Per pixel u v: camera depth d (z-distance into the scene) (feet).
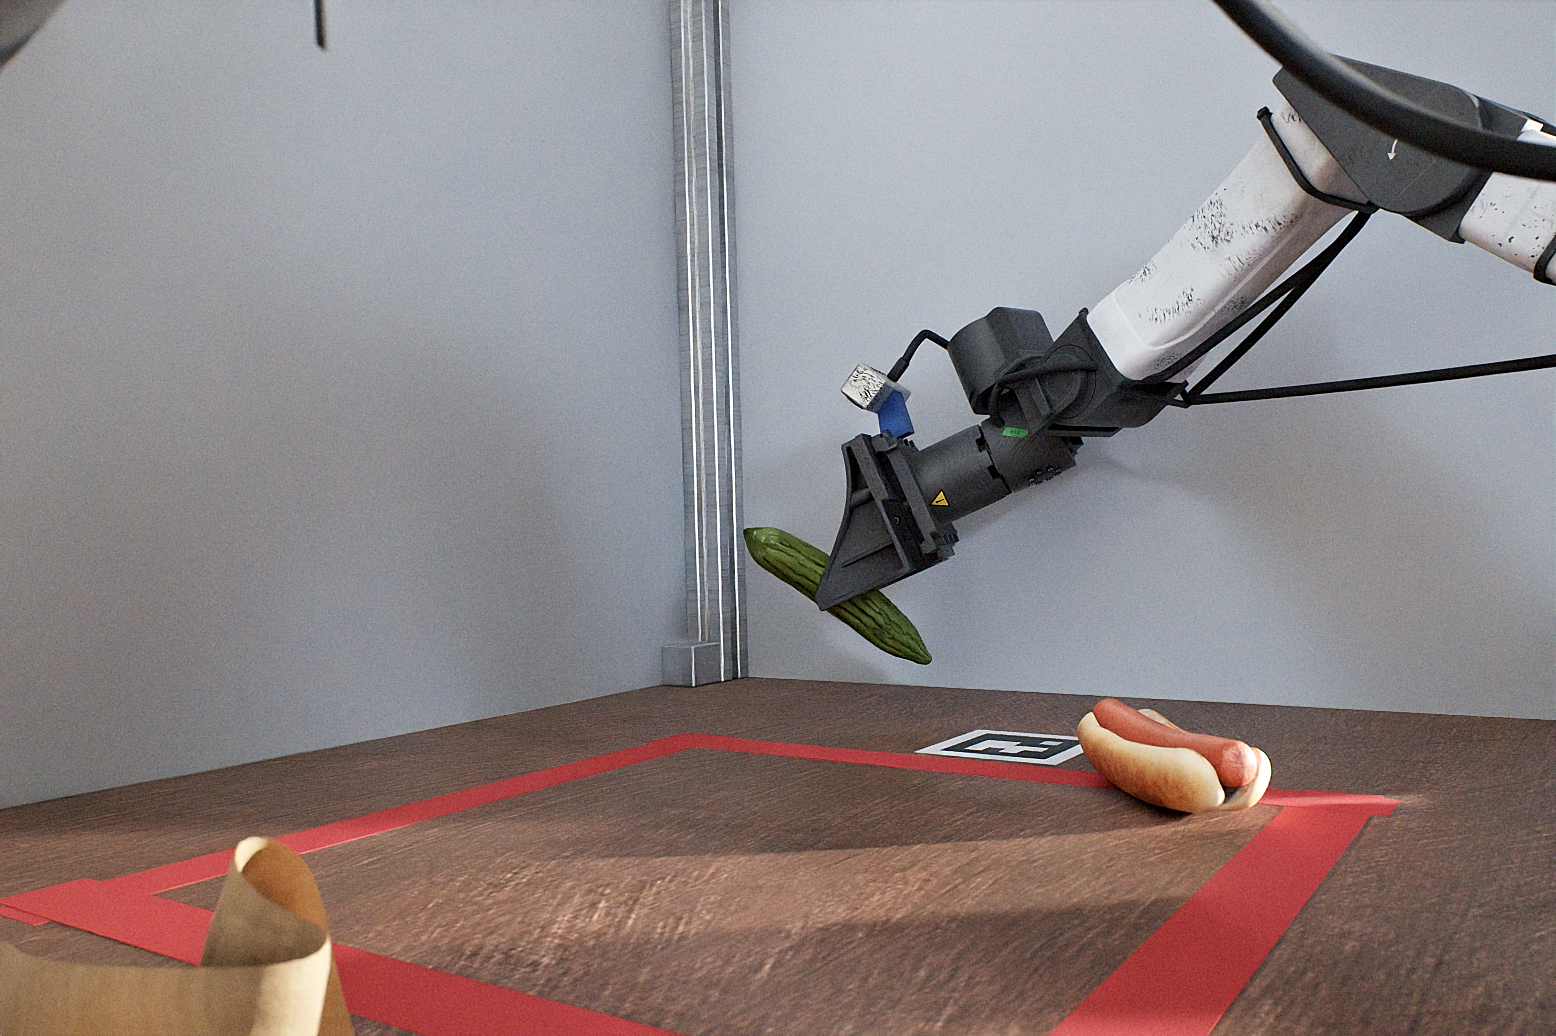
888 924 1.376
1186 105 2.969
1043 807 1.915
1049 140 3.166
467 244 3.020
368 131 2.787
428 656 2.885
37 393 2.184
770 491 3.669
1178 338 2.464
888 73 3.429
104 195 2.292
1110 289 3.080
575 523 3.305
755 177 3.688
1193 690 2.974
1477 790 1.943
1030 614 3.208
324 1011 0.821
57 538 2.205
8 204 2.153
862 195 3.480
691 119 3.694
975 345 2.888
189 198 2.430
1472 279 2.633
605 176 3.444
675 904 1.472
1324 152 2.145
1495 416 2.612
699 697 3.294
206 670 2.431
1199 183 2.954
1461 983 1.155
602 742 2.629
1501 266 2.603
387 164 2.828
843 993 1.176
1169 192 2.995
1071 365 2.575
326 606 2.661
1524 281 2.579
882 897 1.476
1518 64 2.581
